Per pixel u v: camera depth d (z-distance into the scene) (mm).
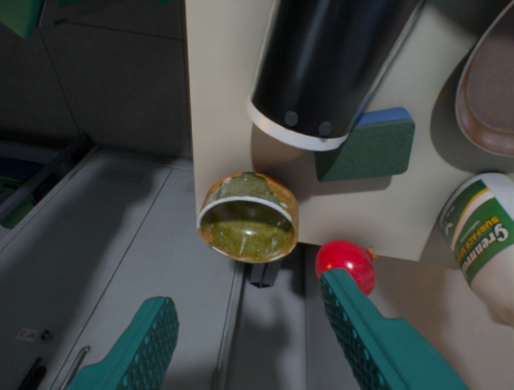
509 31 218
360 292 100
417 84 258
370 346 74
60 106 1348
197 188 388
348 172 300
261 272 1377
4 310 832
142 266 989
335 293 102
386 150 275
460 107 251
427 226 387
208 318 884
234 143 328
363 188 353
